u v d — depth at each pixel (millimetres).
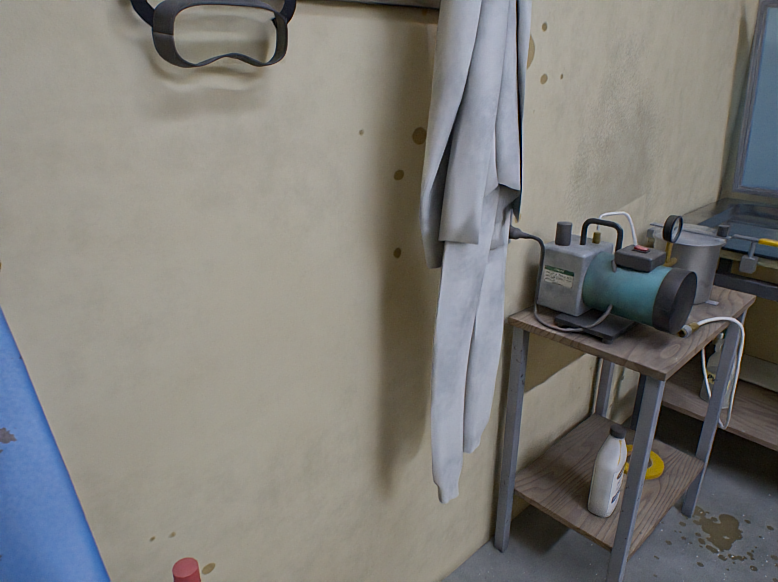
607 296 1202
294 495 1022
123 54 634
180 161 713
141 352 747
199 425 841
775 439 1689
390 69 907
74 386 697
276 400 932
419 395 1203
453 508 1438
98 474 751
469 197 833
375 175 947
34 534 161
